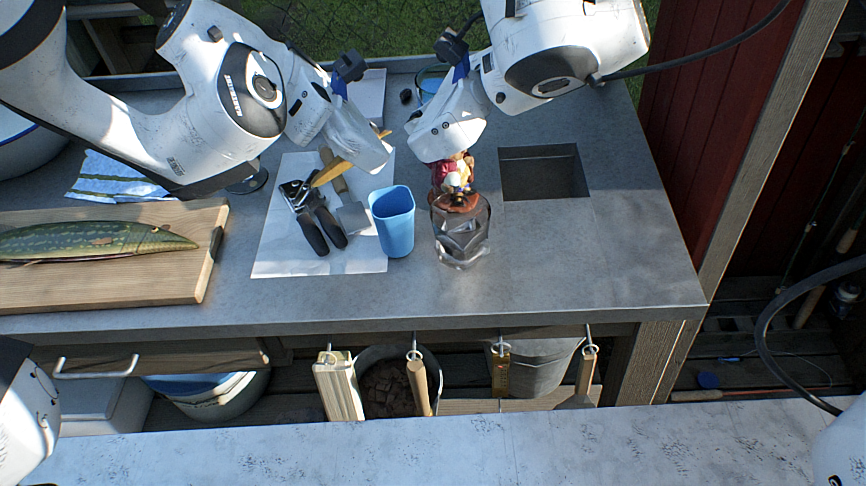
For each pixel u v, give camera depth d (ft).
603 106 3.720
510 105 2.320
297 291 2.946
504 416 2.446
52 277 3.035
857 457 1.087
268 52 2.248
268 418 4.810
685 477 2.232
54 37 1.636
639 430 2.363
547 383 4.533
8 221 3.344
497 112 3.770
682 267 2.850
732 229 3.389
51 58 1.665
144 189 3.476
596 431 2.374
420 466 2.339
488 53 2.301
